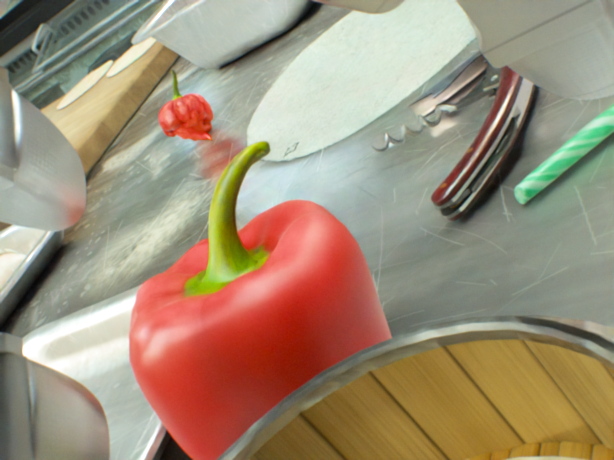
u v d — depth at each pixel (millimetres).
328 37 598
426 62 452
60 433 151
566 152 297
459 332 169
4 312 588
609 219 268
